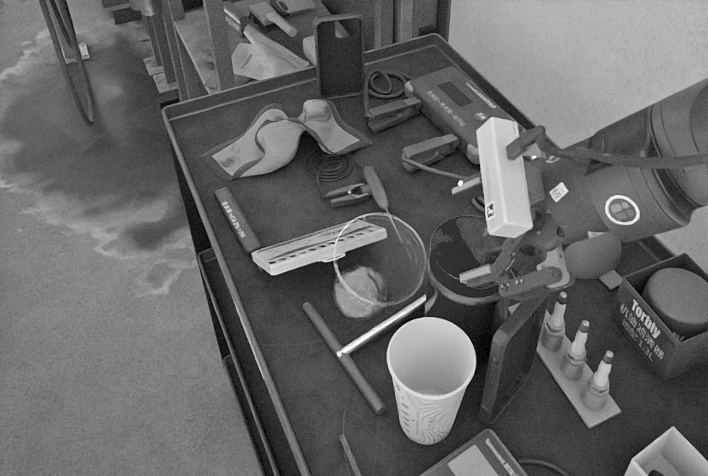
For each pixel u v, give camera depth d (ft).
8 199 6.702
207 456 4.745
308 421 2.183
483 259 2.110
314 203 2.956
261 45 5.344
